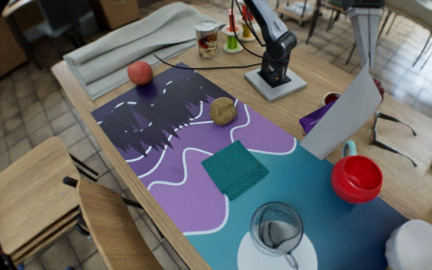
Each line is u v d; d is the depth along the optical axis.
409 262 0.373
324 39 2.271
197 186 0.510
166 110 0.665
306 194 0.488
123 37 0.888
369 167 0.462
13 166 0.803
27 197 0.719
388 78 1.857
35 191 0.734
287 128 0.608
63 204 0.704
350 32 2.373
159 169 0.541
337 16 2.494
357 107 0.445
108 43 0.841
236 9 2.785
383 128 0.596
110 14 2.348
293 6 2.560
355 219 0.447
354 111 0.447
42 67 2.196
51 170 0.788
